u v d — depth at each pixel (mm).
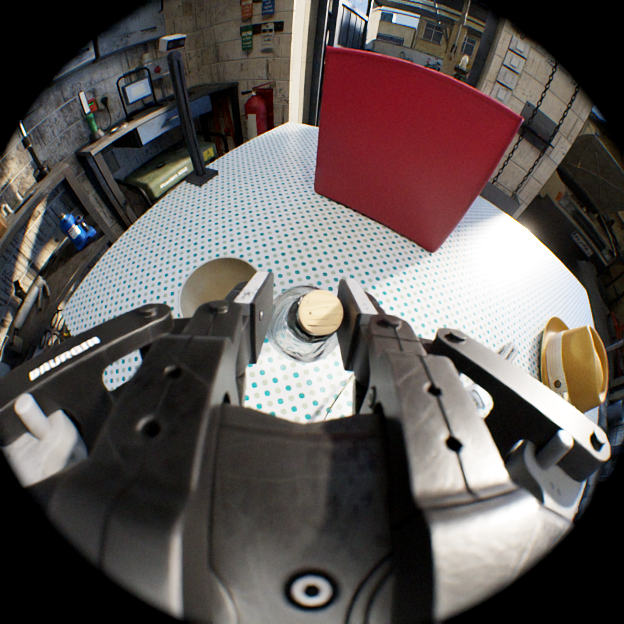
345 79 202
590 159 803
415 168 266
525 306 340
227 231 355
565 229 1440
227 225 362
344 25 630
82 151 456
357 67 179
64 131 365
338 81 209
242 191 410
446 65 1013
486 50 324
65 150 437
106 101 451
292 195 410
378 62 161
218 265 252
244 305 61
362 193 356
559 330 317
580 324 340
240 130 1130
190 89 811
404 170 278
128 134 585
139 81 451
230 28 509
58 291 529
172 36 127
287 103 904
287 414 237
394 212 350
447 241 392
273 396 245
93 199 763
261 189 415
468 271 361
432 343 55
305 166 469
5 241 208
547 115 316
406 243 374
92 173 654
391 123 229
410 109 198
